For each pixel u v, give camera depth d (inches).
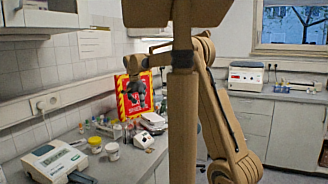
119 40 54.76
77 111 43.01
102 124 39.12
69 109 40.85
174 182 12.79
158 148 33.87
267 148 71.34
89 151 32.91
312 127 62.04
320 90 66.65
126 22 11.42
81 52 42.42
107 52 50.53
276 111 66.52
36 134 33.86
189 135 11.58
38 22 20.61
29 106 30.41
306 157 65.28
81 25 26.61
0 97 27.50
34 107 30.96
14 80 29.41
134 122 38.66
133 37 61.08
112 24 51.19
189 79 10.62
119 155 31.75
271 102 66.57
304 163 66.10
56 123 37.94
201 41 19.50
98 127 38.44
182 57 10.56
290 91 69.45
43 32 26.82
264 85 80.42
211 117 18.87
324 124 59.97
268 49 86.60
